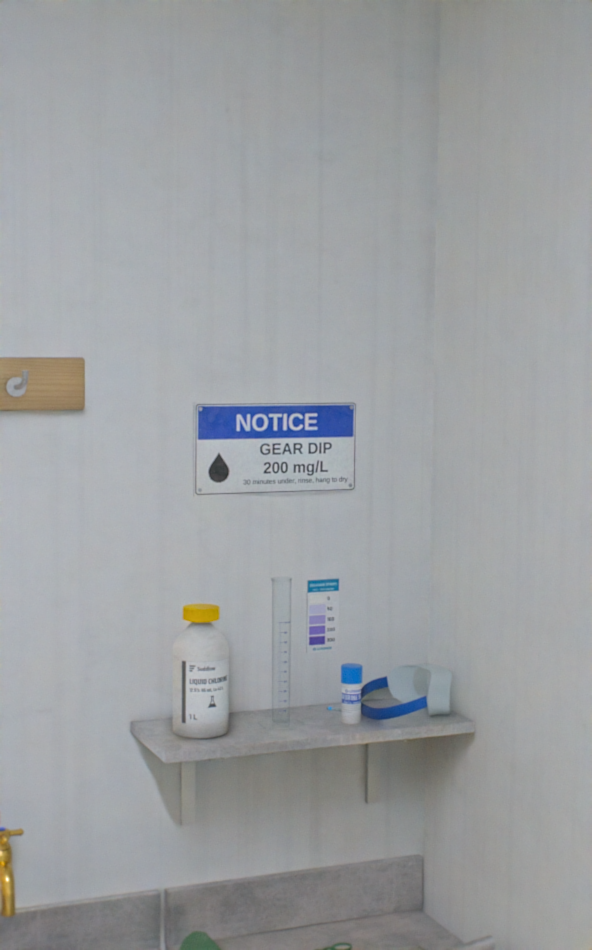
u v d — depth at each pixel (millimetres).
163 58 2525
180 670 2510
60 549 2541
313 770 2760
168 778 2655
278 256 2636
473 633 2662
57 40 2456
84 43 2473
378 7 2660
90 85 2483
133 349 2555
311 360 2679
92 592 2570
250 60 2582
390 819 2830
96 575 2569
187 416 2602
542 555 2444
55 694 2563
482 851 2655
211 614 2511
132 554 2590
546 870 2461
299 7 2606
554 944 2445
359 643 2769
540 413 2438
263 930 2733
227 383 2624
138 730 2571
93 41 2478
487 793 2633
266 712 2686
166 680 2636
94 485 2553
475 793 2672
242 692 2692
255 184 2607
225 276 2603
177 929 2669
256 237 2617
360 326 2708
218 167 2579
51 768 2573
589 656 2328
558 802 2422
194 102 2552
